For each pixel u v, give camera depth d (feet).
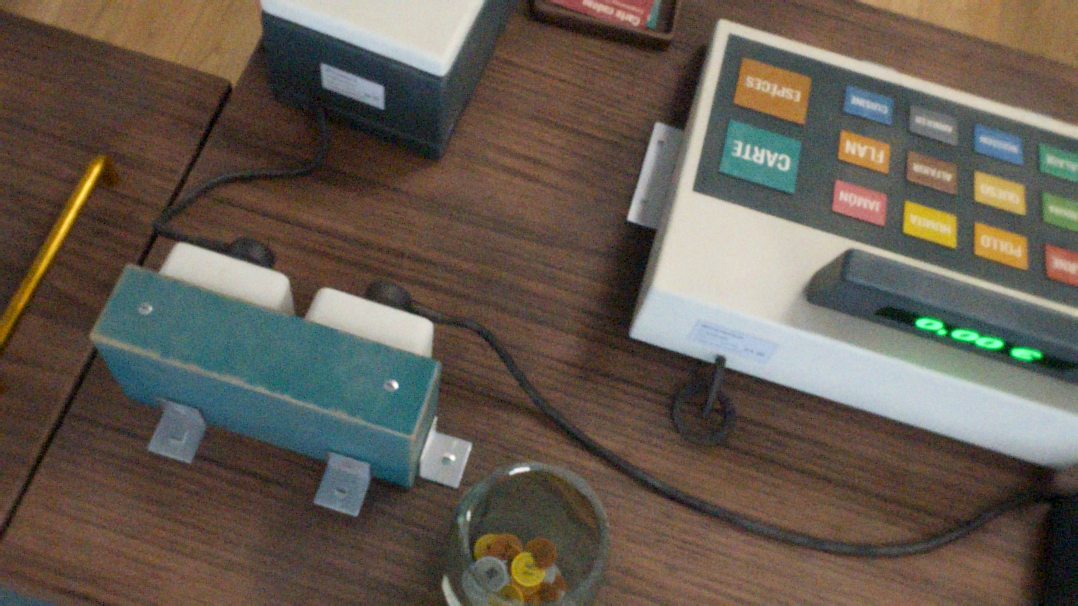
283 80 2.839
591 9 3.184
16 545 2.410
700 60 3.176
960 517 2.674
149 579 2.410
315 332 2.300
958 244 2.690
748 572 2.561
